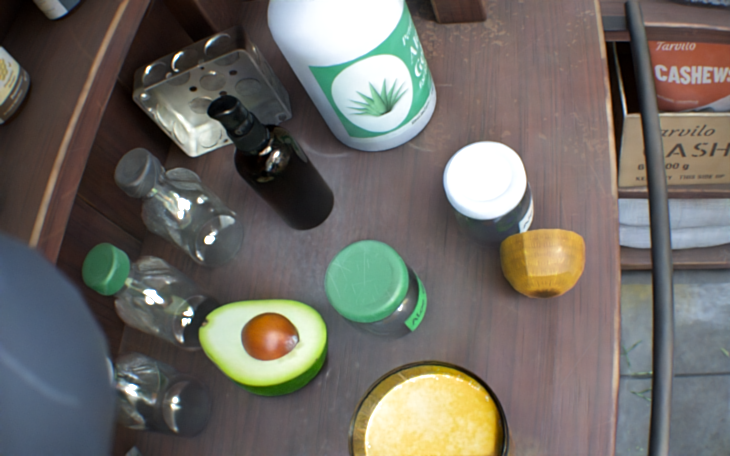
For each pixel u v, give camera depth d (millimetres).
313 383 434
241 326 425
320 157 512
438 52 526
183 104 530
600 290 406
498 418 271
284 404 432
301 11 378
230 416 439
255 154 402
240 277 485
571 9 510
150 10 487
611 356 386
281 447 419
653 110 459
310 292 464
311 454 412
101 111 299
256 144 396
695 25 573
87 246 454
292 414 428
